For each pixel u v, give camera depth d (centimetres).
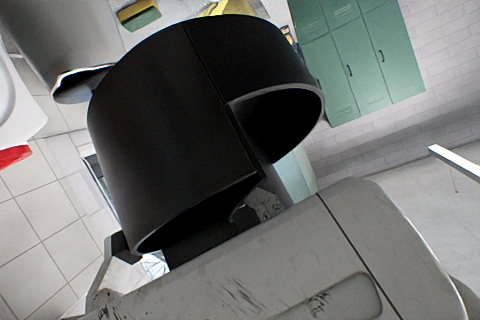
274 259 11.2
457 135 286.4
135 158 11.7
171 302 11.5
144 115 11.6
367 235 10.6
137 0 62.1
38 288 48.5
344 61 252.7
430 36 266.7
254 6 100.5
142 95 11.8
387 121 299.9
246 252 11.8
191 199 10.4
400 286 9.2
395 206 10.9
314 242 11.1
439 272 9.1
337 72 257.0
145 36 83.2
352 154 320.2
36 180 55.0
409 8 264.3
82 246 59.0
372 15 236.1
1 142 39.5
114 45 35.7
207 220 17.3
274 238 11.7
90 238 61.5
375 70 248.3
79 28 32.3
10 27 31.9
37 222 52.4
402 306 8.8
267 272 11.0
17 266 46.8
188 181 10.5
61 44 31.5
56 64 31.6
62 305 51.1
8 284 44.7
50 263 51.9
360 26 240.9
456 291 8.7
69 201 60.0
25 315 45.3
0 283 43.8
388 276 9.5
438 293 8.7
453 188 224.3
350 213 11.3
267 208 13.6
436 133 291.0
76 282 55.1
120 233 16.1
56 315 49.5
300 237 11.4
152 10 63.2
